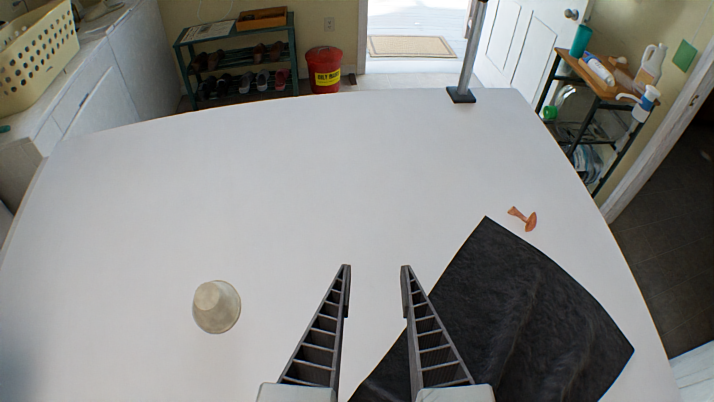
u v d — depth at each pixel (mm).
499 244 547
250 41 2134
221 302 435
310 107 757
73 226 533
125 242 523
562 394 365
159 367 398
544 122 1514
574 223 581
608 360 409
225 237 543
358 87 2372
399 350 438
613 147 1477
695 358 815
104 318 431
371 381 409
